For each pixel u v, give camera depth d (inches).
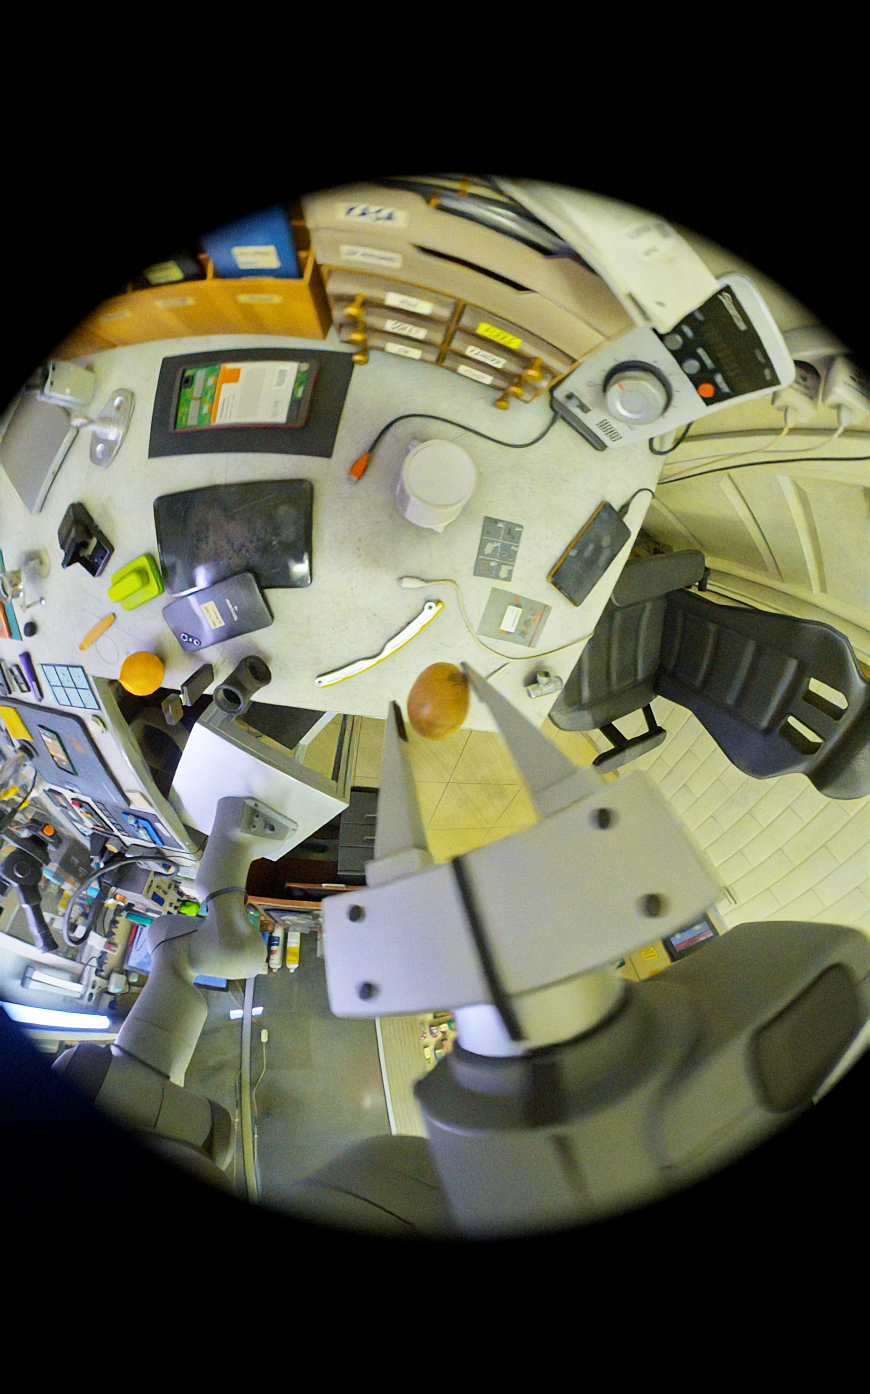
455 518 10.64
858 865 9.63
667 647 29.80
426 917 2.50
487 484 9.90
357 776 60.27
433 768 63.46
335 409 6.74
